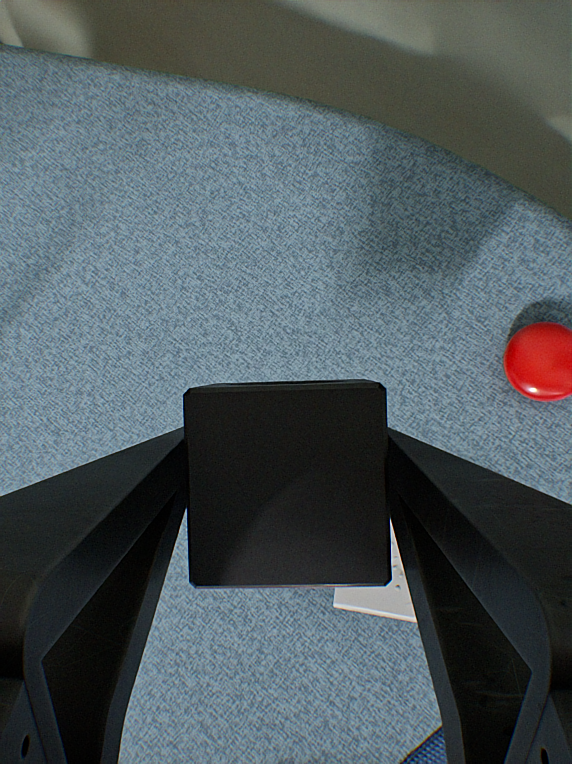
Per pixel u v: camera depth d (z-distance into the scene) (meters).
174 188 0.248
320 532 0.122
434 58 0.275
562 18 0.209
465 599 0.112
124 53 0.588
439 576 0.115
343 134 0.239
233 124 0.248
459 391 0.217
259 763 0.209
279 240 0.237
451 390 0.217
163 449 0.123
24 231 0.256
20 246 0.255
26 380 0.246
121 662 0.103
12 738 0.067
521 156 0.293
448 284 0.223
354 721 0.206
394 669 0.206
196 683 0.217
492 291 0.220
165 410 0.234
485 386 0.215
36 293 0.251
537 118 0.262
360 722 0.206
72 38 0.672
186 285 0.240
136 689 0.220
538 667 0.071
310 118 0.242
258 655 0.215
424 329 0.222
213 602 0.220
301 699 0.210
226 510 0.123
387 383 0.221
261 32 0.365
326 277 0.231
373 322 0.226
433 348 0.221
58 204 0.255
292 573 0.122
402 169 0.233
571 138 0.258
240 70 0.434
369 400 0.121
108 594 0.112
